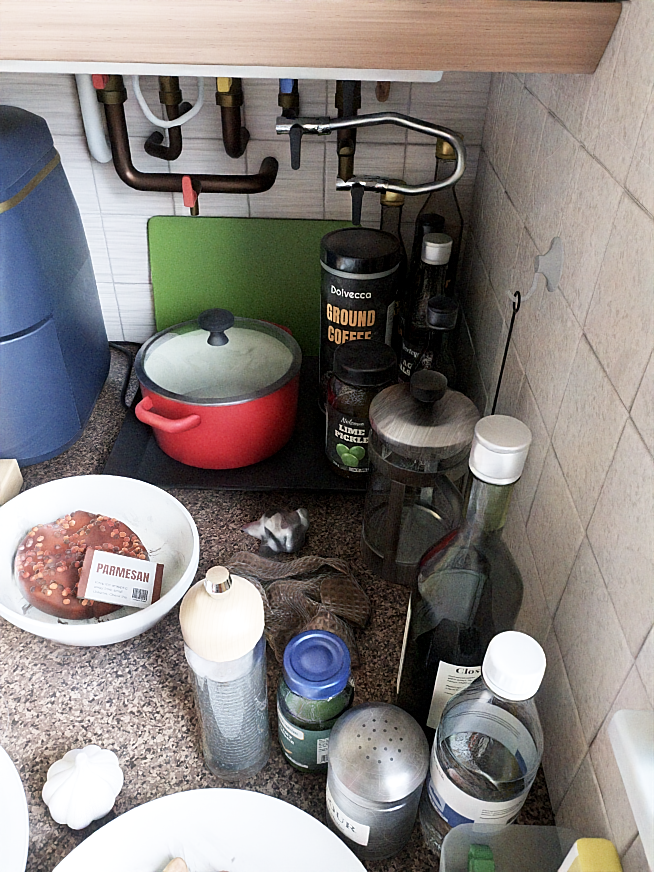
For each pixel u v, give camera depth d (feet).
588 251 1.552
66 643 1.976
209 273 3.074
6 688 1.916
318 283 3.083
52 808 1.576
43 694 1.903
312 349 3.228
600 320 1.469
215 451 2.557
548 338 1.820
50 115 2.747
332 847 1.520
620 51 1.408
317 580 2.163
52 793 1.592
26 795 1.689
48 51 1.532
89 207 2.976
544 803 1.696
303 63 1.540
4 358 2.280
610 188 1.439
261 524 2.323
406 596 2.193
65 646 2.026
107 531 2.259
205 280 3.089
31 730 1.821
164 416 2.513
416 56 1.513
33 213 2.281
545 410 1.828
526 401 2.005
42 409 2.459
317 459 2.714
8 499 2.436
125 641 2.043
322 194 2.912
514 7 1.401
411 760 1.426
